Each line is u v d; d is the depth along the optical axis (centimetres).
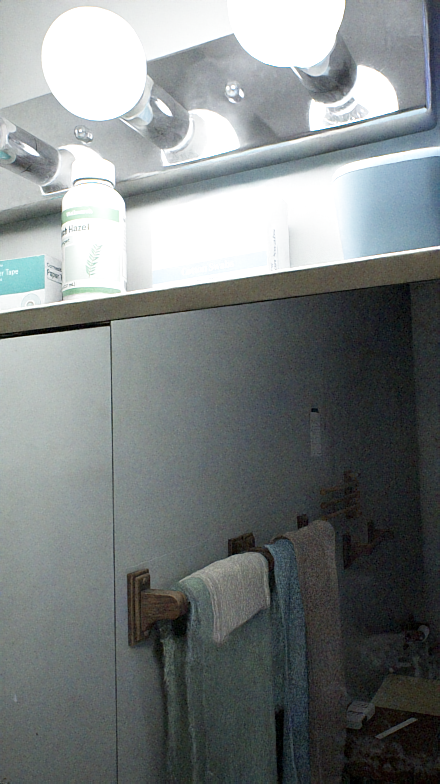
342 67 50.9
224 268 53.8
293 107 53.9
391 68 50.5
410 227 43.0
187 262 55.6
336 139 53.6
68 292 56.4
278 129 54.4
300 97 53.7
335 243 55.9
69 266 56.5
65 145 64.4
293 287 45.7
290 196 57.9
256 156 56.4
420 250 41.0
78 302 52.6
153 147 59.8
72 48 48.0
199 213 55.2
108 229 56.7
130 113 56.2
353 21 52.1
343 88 52.1
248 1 42.3
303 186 57.4
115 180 61.6
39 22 72.1
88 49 47.9
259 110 55.3
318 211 56.7
